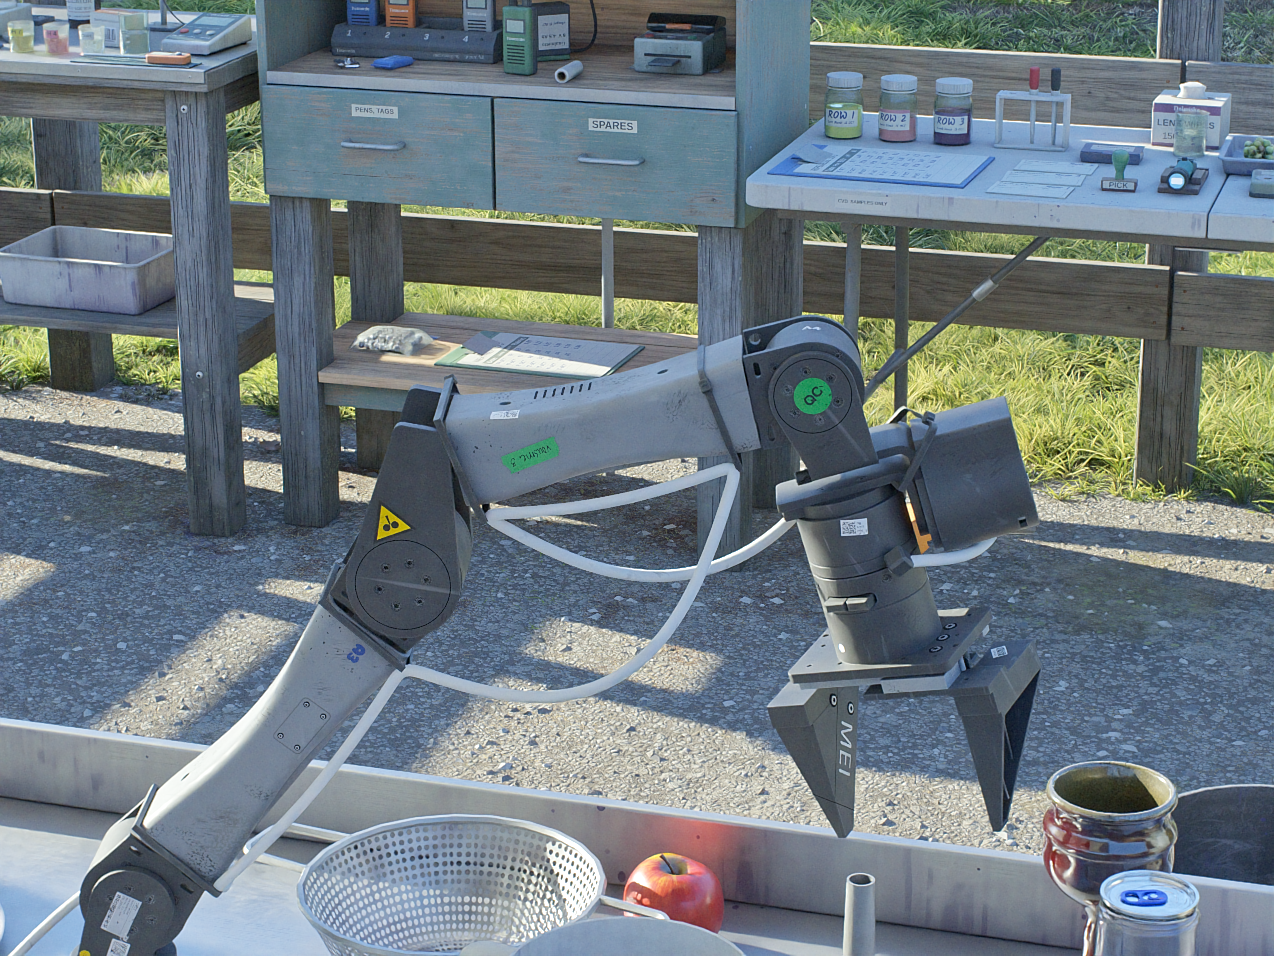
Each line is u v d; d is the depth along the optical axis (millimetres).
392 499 1543
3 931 1814
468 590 4811
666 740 4216
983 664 1579
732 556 1592
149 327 5078
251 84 5028
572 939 1489
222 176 4900
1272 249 4290
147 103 4853
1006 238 6917
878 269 5284
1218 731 4229
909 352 4789
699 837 1876
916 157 4610
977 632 1579
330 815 1960
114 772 2004
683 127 4637
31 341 6219
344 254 5613
